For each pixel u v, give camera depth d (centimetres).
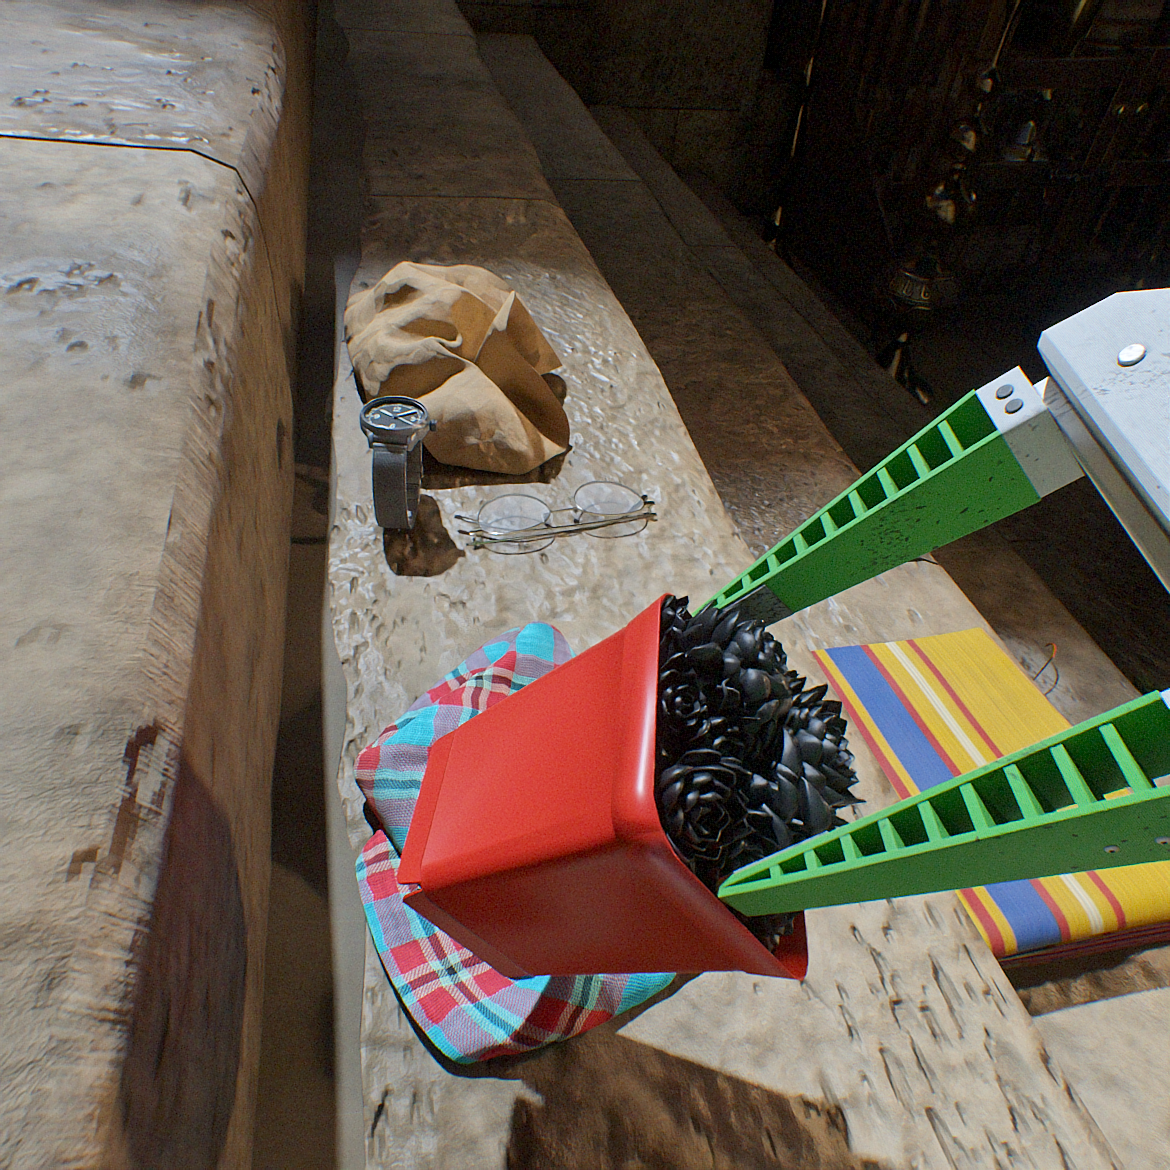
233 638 33.1
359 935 36.8
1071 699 104.4
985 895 57.0
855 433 147.7
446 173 112.9
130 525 27.0
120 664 23.1
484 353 65.6
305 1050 33.0
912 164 295.1
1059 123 349.0
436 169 113.8
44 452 28.6
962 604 86.9
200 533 29.9
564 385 73.9
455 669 46.1
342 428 66.2
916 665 72.7
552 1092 33.0
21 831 18.9
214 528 31.6
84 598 24.1
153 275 39.9
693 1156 31.8
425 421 54.0
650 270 144.4
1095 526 200.1
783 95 320.6
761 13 293.4
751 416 110.9
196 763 25.5
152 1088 19.7
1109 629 144.1
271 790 39.8
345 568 54.2
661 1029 35.0
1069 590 151.0
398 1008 34.8
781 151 276.9
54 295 36.9
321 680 46.8
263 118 65.5
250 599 38.1
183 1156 21.9
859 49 269.6
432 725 41.2
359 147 117.6
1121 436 20.3
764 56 302.3
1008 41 212.7
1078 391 21.9
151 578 25.8
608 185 175.5
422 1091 32.7
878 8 254.4
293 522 56.4
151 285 39.1
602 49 290.4
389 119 129.2
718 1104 33.1
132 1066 18.5
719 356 122.9
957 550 125.0
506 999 34.7
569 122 208.3
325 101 131.7
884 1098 33.7
